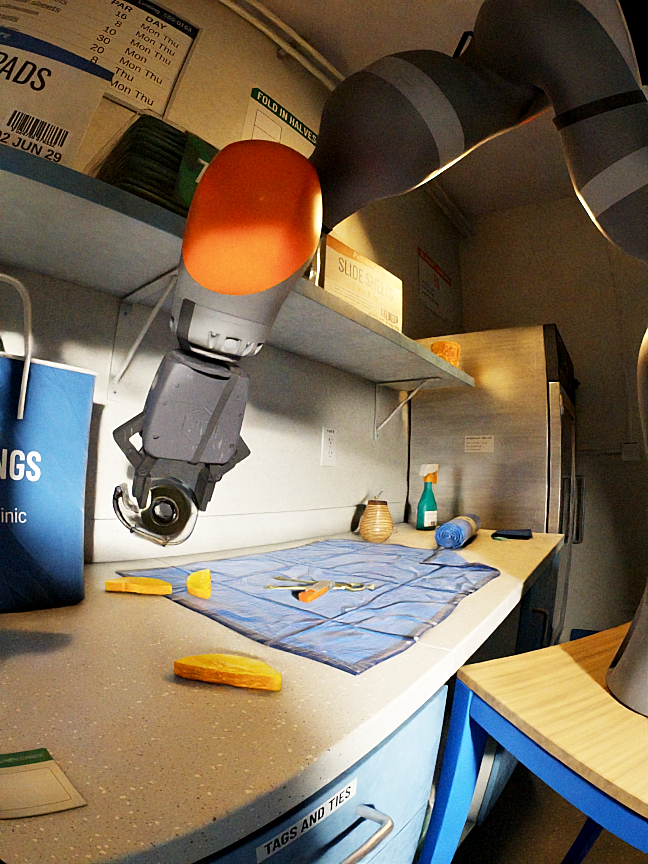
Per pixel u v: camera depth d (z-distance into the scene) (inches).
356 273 36.93
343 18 40.43
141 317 31.07
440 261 81.33
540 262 79.53
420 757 14.92
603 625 64.08
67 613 16.56
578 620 67.29
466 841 30.07
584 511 67.35
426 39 43.05
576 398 73.40
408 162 13.32
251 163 12.35
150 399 15.49
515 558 35.08
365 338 38.72
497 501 55.35
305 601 21.74
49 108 14.67
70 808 5.08
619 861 17.33
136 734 8.84
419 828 15.63
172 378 15.01
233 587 24.77
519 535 45.64
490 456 56.73
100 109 26.10
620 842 20.95
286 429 44.16
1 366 15.28
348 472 52.77
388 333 37.70
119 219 18.72
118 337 29.15
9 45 11.16
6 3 14.06
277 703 11.75
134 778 6.94
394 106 11.81
